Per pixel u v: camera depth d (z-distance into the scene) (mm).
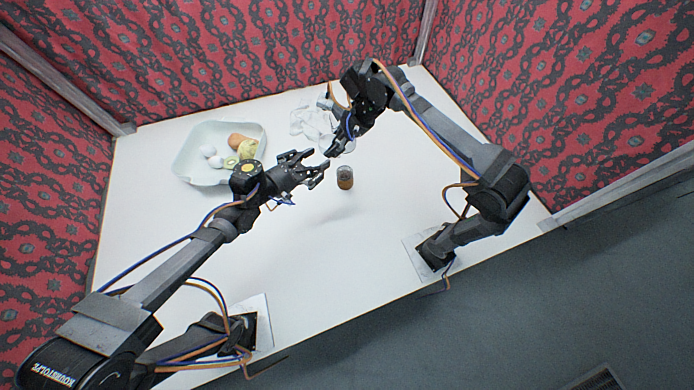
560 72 669
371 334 1295
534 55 721
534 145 804
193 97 1016
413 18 1070
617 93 571
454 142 376
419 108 393
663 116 508
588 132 656
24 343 522
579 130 674
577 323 1329
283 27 912
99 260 729
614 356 1252
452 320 1332
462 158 380
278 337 632
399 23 1070
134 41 789
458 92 1085
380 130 1015
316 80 1155
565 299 1391
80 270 692
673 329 1316
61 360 247
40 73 730
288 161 603
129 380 284
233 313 650
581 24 592
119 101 918
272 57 990
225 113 1059
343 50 1092
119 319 280
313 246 758
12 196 583
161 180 878
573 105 658
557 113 702
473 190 375
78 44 737
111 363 258
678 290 1420
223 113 1059
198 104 1049
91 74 817
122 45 780
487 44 857
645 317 1346
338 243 764
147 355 356
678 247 1556
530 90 767
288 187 551
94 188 821
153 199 838
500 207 357
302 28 942
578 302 1384
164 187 863
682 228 1624
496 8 785
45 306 576
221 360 393
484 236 455
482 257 745
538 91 744
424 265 720
